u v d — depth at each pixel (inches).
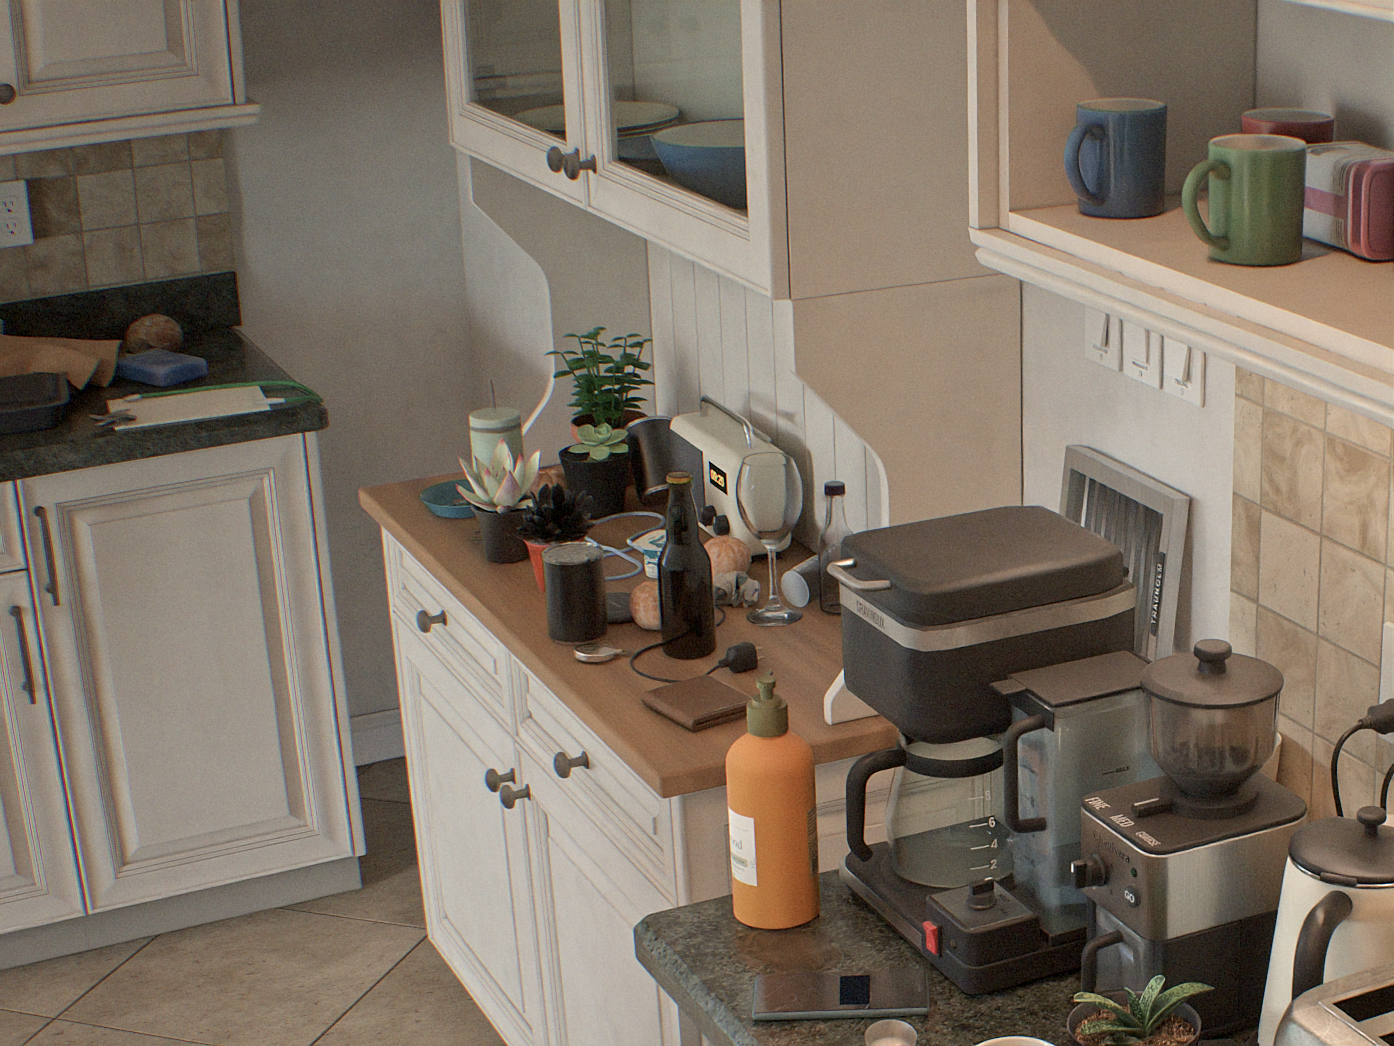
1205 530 101.25
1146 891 80.12
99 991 158.09
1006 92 85.39
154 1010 156.00
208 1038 152.94
